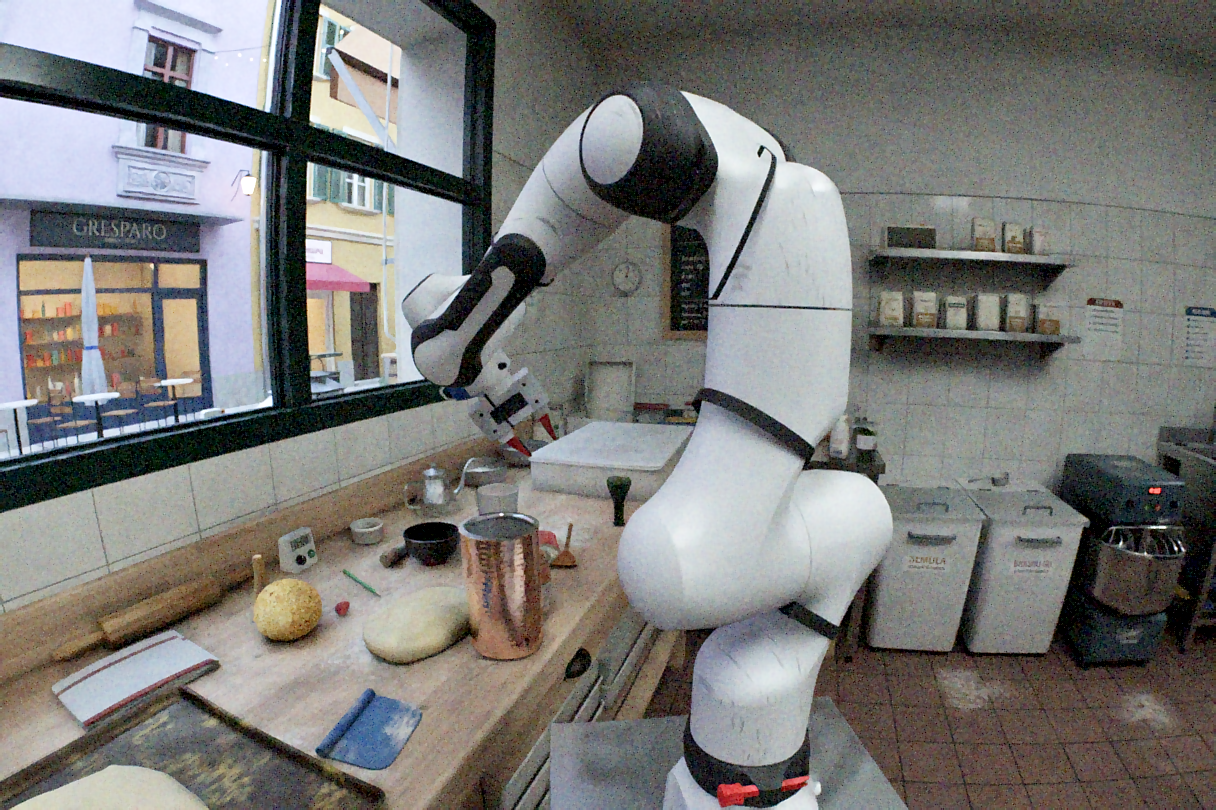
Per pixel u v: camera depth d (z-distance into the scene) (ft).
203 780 1.533
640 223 9.273
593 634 3.740
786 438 1.225
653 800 1.765
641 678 5.887
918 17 6.986
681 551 1.215
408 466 5.012
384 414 4.813
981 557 6.592
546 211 1.780
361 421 4.533
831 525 1.360
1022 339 6.780
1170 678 5.128
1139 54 6.054
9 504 1.894
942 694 5.976
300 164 3.688
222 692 2.072
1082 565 6.785
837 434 6.695
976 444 7.996
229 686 2.124
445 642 2.605
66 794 1.116
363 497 4.439
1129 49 6.105
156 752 1.603
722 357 1.309
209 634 2.522
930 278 7.910
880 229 8.054
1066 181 6.932
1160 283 6.597
